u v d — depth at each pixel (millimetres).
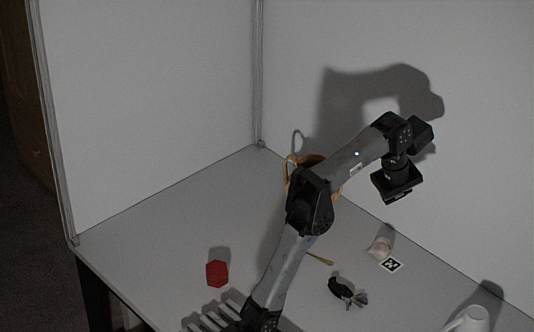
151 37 2015
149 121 2151
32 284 3013
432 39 1811
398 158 1690
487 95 1758
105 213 2196
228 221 2213
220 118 2348
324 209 1599
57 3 1768
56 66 1849
